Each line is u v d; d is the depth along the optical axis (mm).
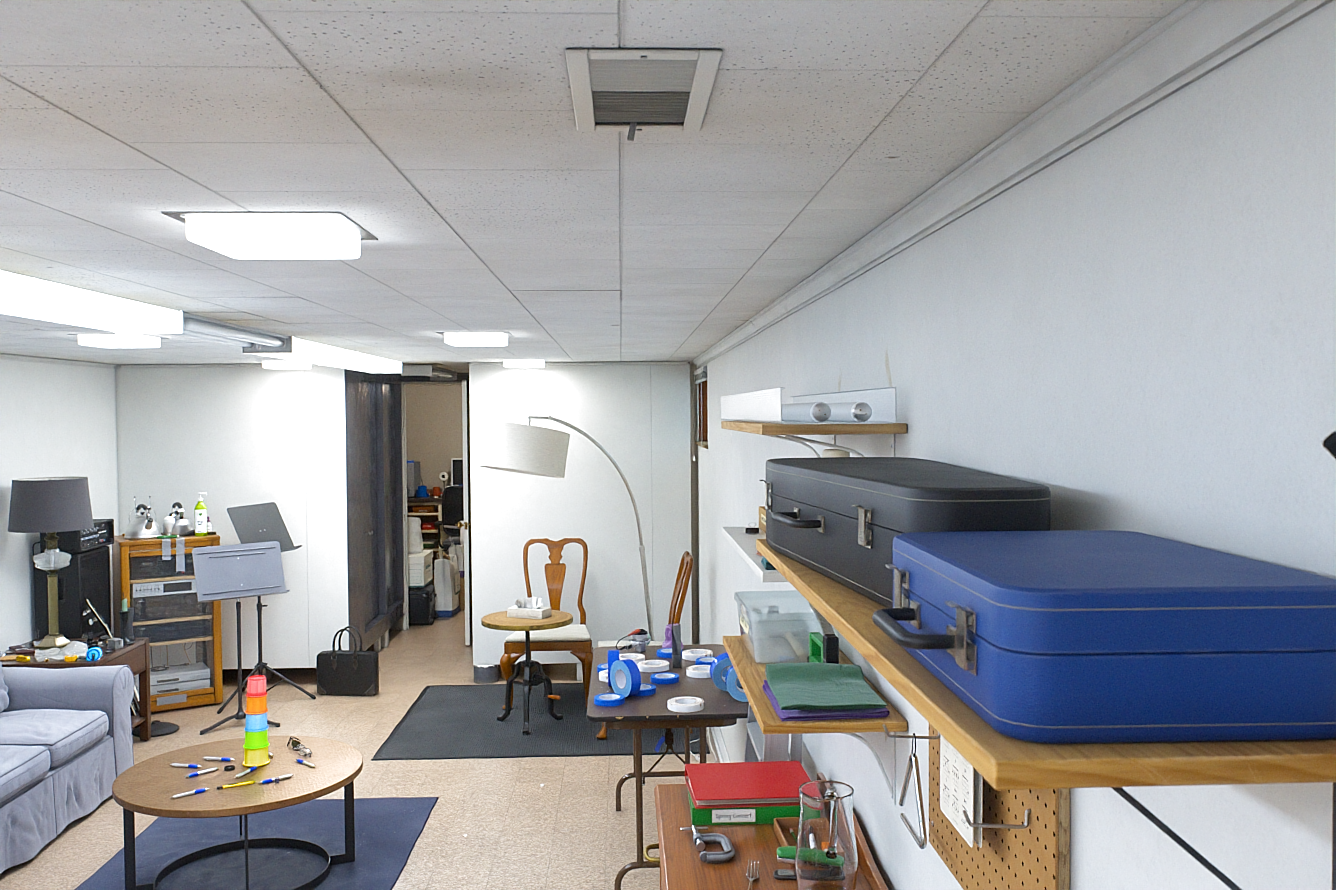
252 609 7517
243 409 7477
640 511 7611
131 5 947
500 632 7593
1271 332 905
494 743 6184
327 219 1943
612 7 960
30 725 4962
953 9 971
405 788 5470
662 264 2630
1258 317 924
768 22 1000
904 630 878
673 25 1006
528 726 6384
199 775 4321
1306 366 860
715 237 2229
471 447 7549
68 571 6339
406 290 3139
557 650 6863
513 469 6830
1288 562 885
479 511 7564
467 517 8755
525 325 4422
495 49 1068
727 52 1083
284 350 4925
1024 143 1383
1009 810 1464
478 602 7581
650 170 1607
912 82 1185
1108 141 1203
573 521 7593
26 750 4656
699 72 1129
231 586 6503
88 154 1483
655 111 1285
